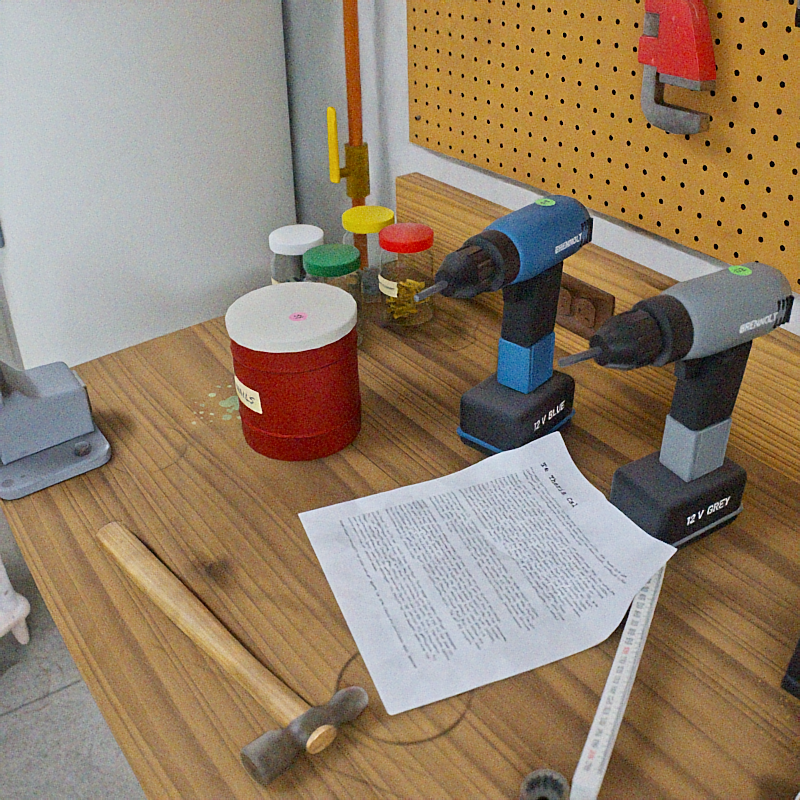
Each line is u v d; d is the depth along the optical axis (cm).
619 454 87.3
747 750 56.3
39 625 186.1
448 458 87.5
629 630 62.7
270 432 86.2
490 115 105.2
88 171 115.9
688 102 80.5
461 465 86.5
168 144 117.4
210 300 132.4
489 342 107.7
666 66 76.0
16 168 117.4
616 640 66.2
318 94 141.3
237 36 117.8
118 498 82.7
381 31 121.2
